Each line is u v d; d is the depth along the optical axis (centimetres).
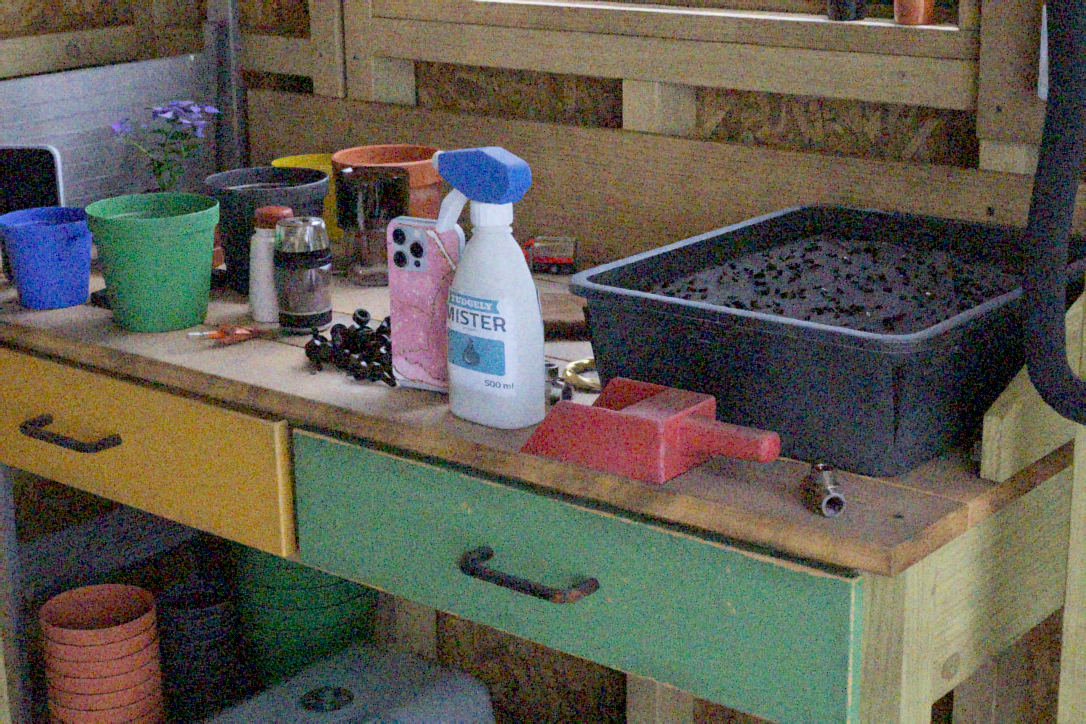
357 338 169.3
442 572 156.5
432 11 216.2
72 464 187.9
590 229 205.7
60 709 209.6
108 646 206.3
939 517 130.7
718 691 140.0
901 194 179.8
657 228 199.7
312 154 224.6
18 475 257.8
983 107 173.1
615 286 155.5
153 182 229.4
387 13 220.8
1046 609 151.8
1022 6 168.3
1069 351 142.6
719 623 138.4
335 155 207.5
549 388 156.7
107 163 223.5
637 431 138.1
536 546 148.7
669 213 198.2
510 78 220.5
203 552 270.6
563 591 143.1
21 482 258.4
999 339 145.6
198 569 261.7
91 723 208.7
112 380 180.3
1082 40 117.6
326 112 228.2
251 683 263.0
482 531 152.3
